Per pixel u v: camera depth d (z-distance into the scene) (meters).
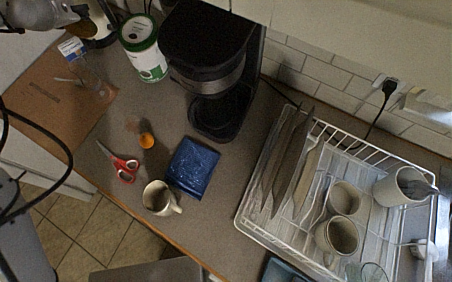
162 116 0.800
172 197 0.623
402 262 0.602
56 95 0.846
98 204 1.601
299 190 0.517
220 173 0.713
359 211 0.633
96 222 1.553
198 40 0.458
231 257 0.620
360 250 0.612
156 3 0.872
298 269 0.603
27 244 0.265
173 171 0.709
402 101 0.613
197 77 0.460
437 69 0.215
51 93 0.850
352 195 0.630
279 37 0.689
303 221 0.645
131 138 0.771
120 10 1.022
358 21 0.217
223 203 0.677
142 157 0.743
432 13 0.192
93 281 0.746
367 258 0.604
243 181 0.700
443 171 0.687
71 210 1.591
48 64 0.905
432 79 0.224
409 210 0.651
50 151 0.758
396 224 0.634
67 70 0.891
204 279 1.226
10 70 0.887
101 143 0.768
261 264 0.610
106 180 0.717
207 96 0.518
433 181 0.553
